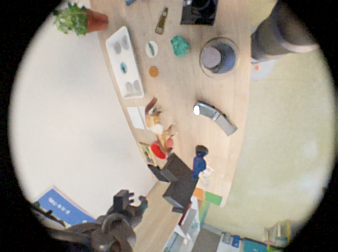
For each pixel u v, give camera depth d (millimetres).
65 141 422
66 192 417
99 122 567
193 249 2857
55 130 382
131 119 679
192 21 254
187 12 248
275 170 1195
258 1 561
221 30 239
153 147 560
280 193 1296
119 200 120
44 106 336
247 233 2494
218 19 228
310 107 712
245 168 1448
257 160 1283
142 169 906
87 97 495
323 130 700
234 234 2976
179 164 590
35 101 304
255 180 1449
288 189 1191
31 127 299
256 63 651
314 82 614
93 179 548
